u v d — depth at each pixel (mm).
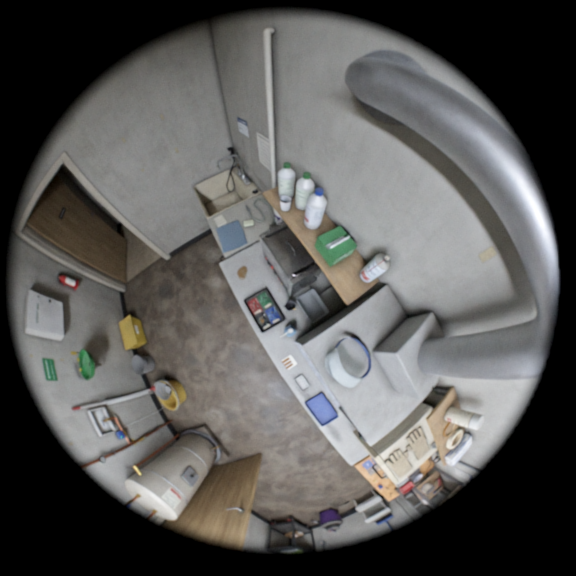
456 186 217
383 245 571
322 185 695
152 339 1853
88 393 659
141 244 2354
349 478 1161
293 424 1546
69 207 933
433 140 130
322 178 664
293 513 873
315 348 565
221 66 510
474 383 291
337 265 711
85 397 595
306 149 620
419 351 398
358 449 752
